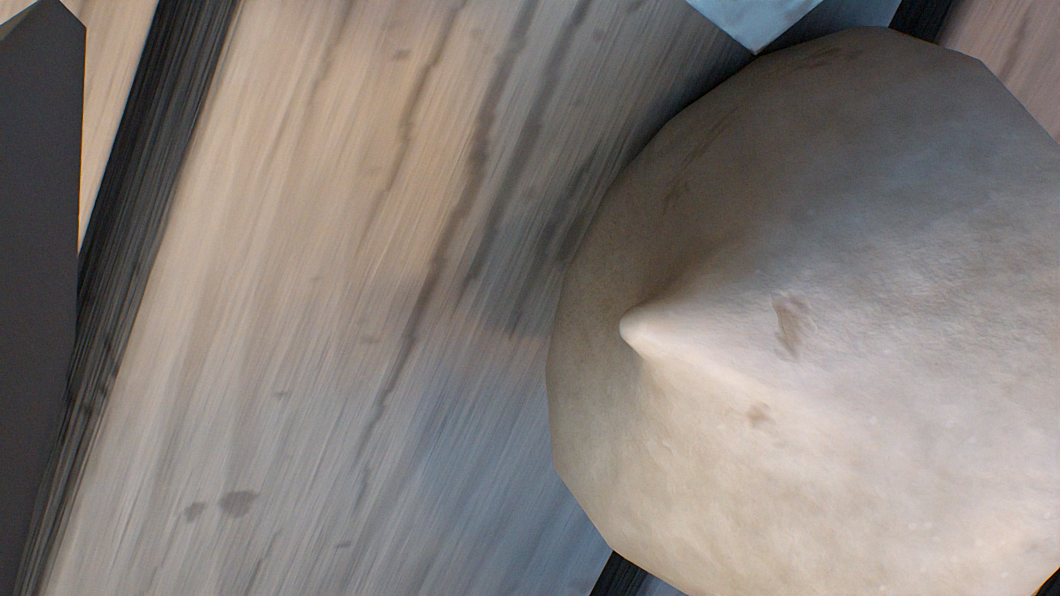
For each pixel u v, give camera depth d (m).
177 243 0.231
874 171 0.220
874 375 0.216
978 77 0.229
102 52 0.211
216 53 0.219
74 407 0.250
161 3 0.228
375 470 0.266
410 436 0.265
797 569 0.225
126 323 0.238
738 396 0.213
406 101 0.230
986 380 0.217
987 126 0.224
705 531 0.227
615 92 0.241
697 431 0.217
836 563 0.223
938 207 0.219
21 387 0.057
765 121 0.227
